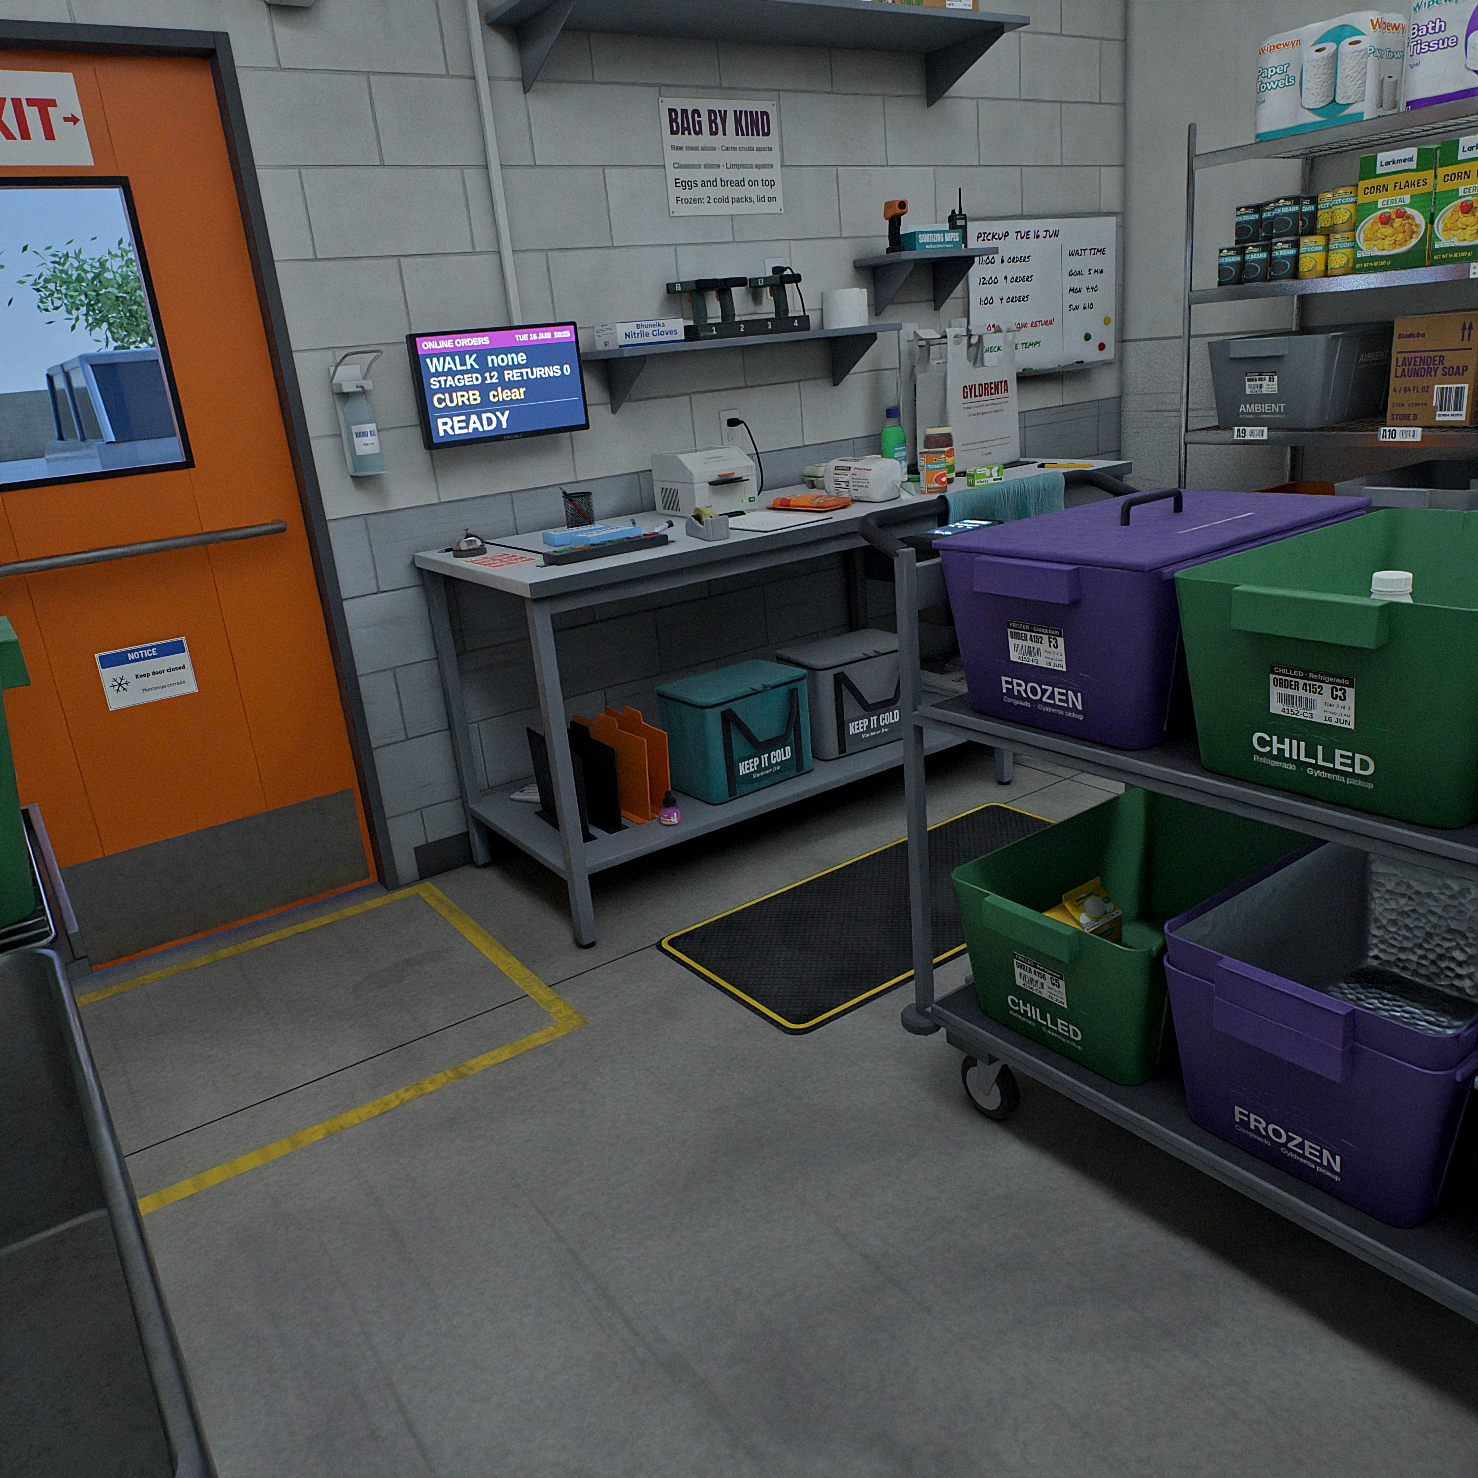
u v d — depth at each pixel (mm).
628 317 3278
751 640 3757
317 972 2819
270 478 2888
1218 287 3486
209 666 2900
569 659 3400
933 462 3200
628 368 3173
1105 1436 1468
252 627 2938
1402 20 3119
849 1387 1571
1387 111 3180
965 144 3824
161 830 2917
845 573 3919
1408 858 1271
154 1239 1974
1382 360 3441
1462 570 1685
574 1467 1495
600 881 3162
